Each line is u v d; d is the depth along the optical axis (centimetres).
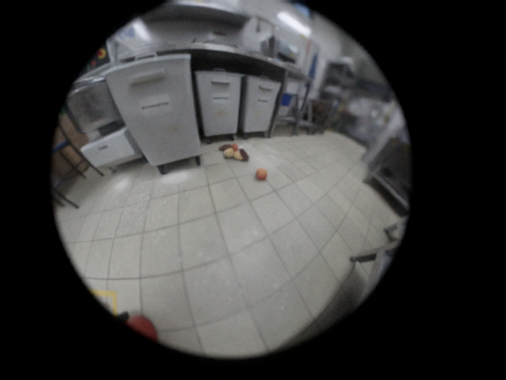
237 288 22.8
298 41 74.0
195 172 65.6
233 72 95.0
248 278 25.3
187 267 26.8
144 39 37.9
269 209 46.3
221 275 25.9
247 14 36.8
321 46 77.5
